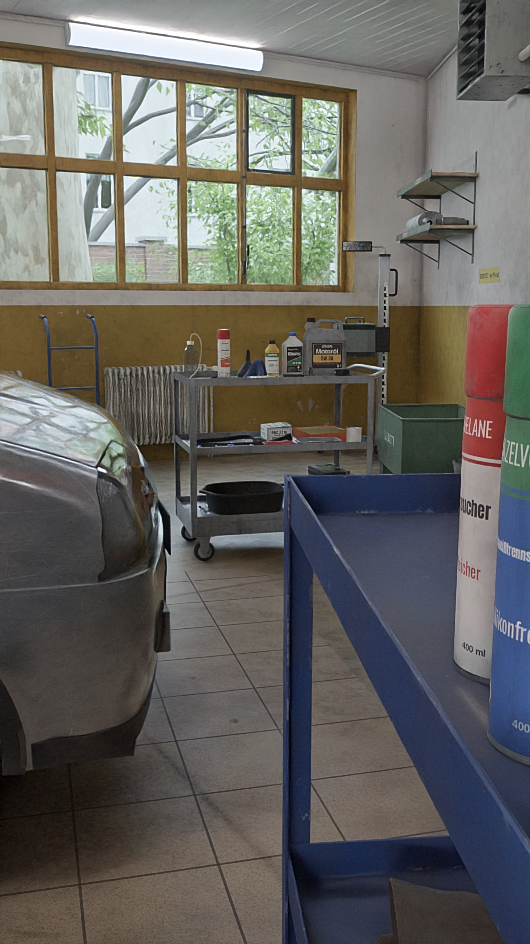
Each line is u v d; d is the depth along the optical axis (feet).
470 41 16.711
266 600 12.440
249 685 9.636
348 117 25.340
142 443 23.084
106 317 22.436
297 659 3.052
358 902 3.054
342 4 19.696
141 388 22.575
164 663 10.229
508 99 18.670
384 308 23.753
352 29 21.493
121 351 22.765
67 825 7.002
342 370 15.086
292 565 2.992
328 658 10.381
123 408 22.420
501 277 19.314
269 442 14.516
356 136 25.112
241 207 24.214
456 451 19.363
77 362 22.257
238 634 11.144
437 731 1.230
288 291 25.320
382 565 2.382
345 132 25.407
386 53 23.536
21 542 5.761
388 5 19.746
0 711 5.890
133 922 5.884
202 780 7.687
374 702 9.218
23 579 5.803
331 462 23.535
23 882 6.292
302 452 25.152
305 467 22.797
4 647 5.800
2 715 5.906
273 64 23.547
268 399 25.056
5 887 6.234
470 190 21.613
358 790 7.526
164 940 5.714
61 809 7.227
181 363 23.615
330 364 15.360
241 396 24.630
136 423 22.651
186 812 7.193
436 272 25.117
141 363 23.076
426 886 3.139
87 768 7.880
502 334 1.515
